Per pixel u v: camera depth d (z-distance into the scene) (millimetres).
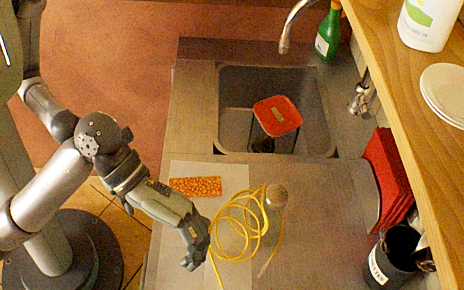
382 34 577
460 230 319
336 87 1043
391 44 557
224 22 1193
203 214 765
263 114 970
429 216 344
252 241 714
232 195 798
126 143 585
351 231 714
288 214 756
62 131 789
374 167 726
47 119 839
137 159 551
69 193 567
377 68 518
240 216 758
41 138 1634
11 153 930
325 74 1086
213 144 923
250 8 1155
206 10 1175
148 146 1577
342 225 727
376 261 590
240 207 775
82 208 1698
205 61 1141
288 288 635
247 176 834
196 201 789
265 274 660
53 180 553
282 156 872
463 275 283
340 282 634
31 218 575
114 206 1710
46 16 1248
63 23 1257
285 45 871
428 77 470
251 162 864
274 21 1172
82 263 1362
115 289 1367
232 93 1182
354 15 622
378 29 587
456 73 474
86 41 1290
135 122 1498
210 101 1014
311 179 820
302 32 1185
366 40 567
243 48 1185
